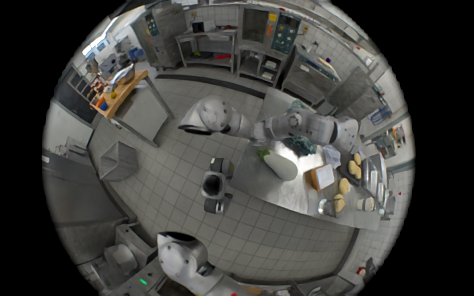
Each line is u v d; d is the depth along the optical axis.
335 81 0.786
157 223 1.078
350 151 0.154
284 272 0.865
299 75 1.108
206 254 0.143
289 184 0.372
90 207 0.423
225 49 1.688
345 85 0.917
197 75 1.759
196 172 1.262
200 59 1.671
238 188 0.370
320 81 0.969
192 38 1.085
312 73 0.944
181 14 0.680
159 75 1.869
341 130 0.126
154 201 1.155
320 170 0.348
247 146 0.410
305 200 0.353
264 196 0.362
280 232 1.064
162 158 1.305
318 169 0.337
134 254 0.574
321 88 1.058
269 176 0.381
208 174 0.497
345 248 0.804
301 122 0.166
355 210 0.312
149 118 1.053
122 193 1.153
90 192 0.562
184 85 1.677
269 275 0.870
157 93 0.923
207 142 1.361
